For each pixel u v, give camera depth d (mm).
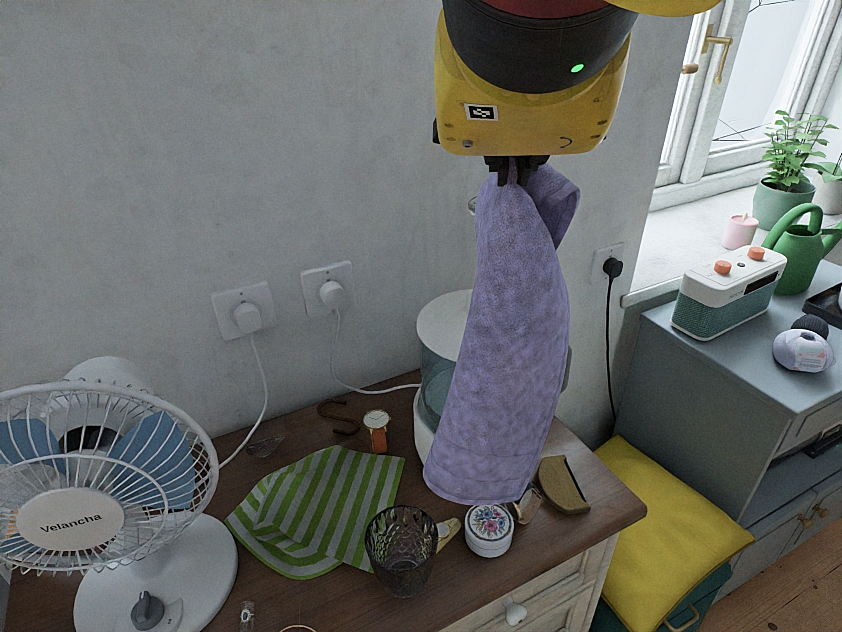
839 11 1565
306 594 632
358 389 917
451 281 945
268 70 643
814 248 1220
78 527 456
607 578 1013
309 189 740
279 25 625
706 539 1059
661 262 1320
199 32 592
